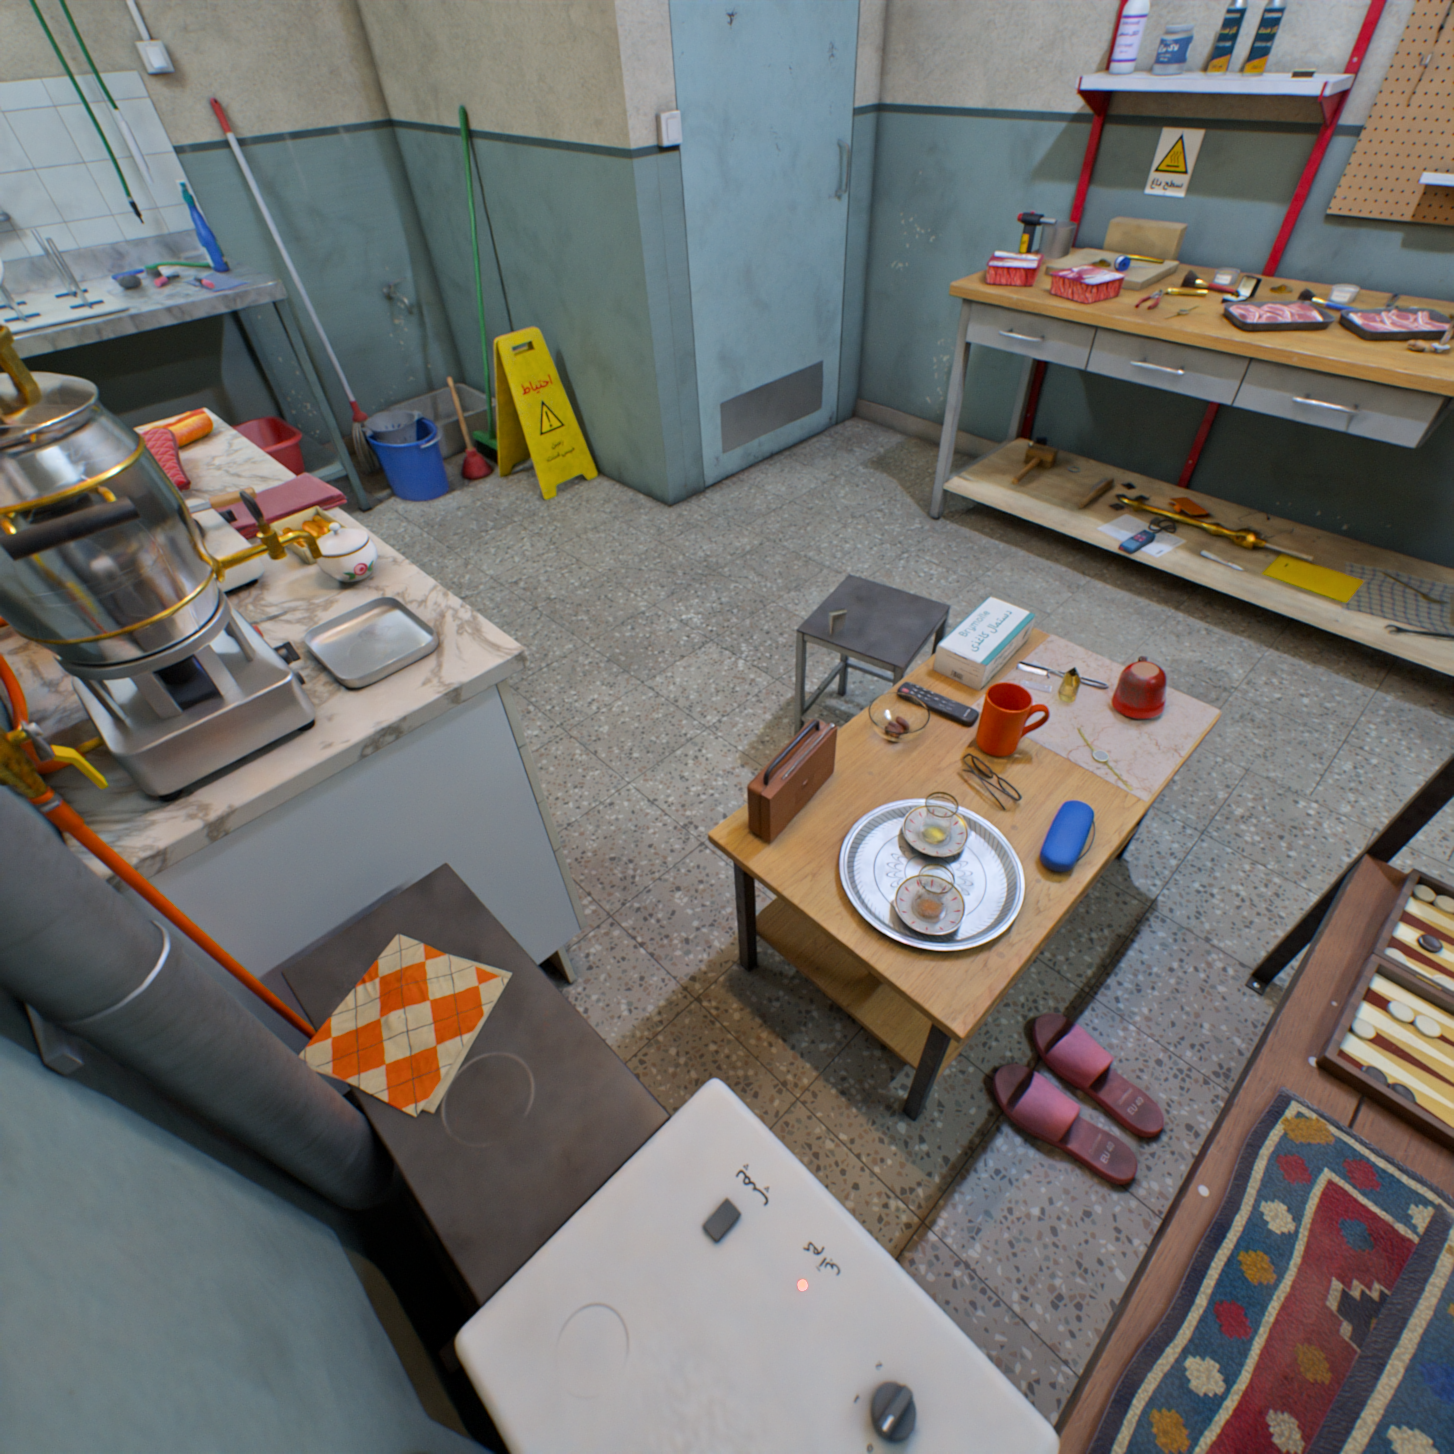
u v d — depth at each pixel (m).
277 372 3.342
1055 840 1.278
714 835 1.364
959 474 2.979
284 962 1.097
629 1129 0.830
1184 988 1.621
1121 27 2.228
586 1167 0.805
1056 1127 1.381
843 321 3.401
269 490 1.477
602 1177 0.798
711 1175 0.687
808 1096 1.498
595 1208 0.672
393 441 3.253
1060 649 1.690
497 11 2.453
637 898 1.842
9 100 2.475
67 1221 0.423
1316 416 1.970
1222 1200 0.956
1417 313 2.013
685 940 1.755
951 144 2.832
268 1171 0.781
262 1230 0.664
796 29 2.552
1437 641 2.148
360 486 3.231
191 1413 0.412
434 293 3.630
